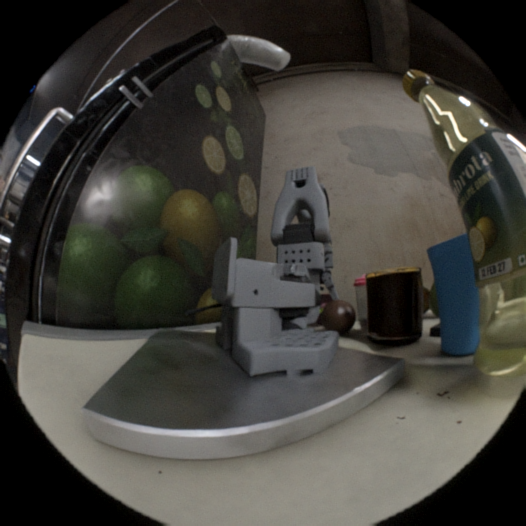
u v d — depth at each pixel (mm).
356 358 98
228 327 127
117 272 168
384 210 600
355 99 812
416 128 618
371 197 632
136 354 75
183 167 289
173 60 190
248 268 112
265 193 803
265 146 901
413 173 584
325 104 871
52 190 73
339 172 708
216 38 289
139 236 206
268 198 789
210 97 344
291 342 101
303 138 831
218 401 51
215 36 279
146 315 205
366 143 699
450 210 483
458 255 82
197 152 326
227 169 455
